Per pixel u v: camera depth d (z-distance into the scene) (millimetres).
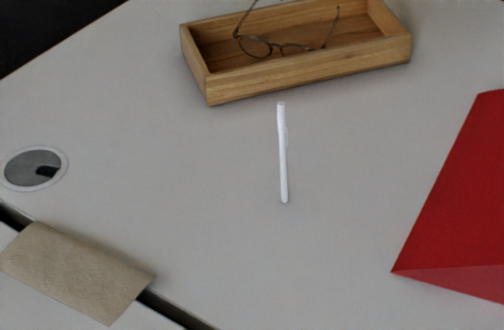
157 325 1065
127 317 1076
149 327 1063
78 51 1508
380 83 1405
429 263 1097
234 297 1103
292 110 1365
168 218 1208
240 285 1116
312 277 1120
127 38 1529
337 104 1371
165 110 1379
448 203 1179
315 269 1130
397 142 1300
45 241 1169
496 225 1100
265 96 1393
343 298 1093
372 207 1206
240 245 1166
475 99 1363
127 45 1513
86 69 1468
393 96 1379
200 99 1395
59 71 1468
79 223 1208
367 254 1144
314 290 1105
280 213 1205
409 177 1245
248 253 1155
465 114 1340
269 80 1381
